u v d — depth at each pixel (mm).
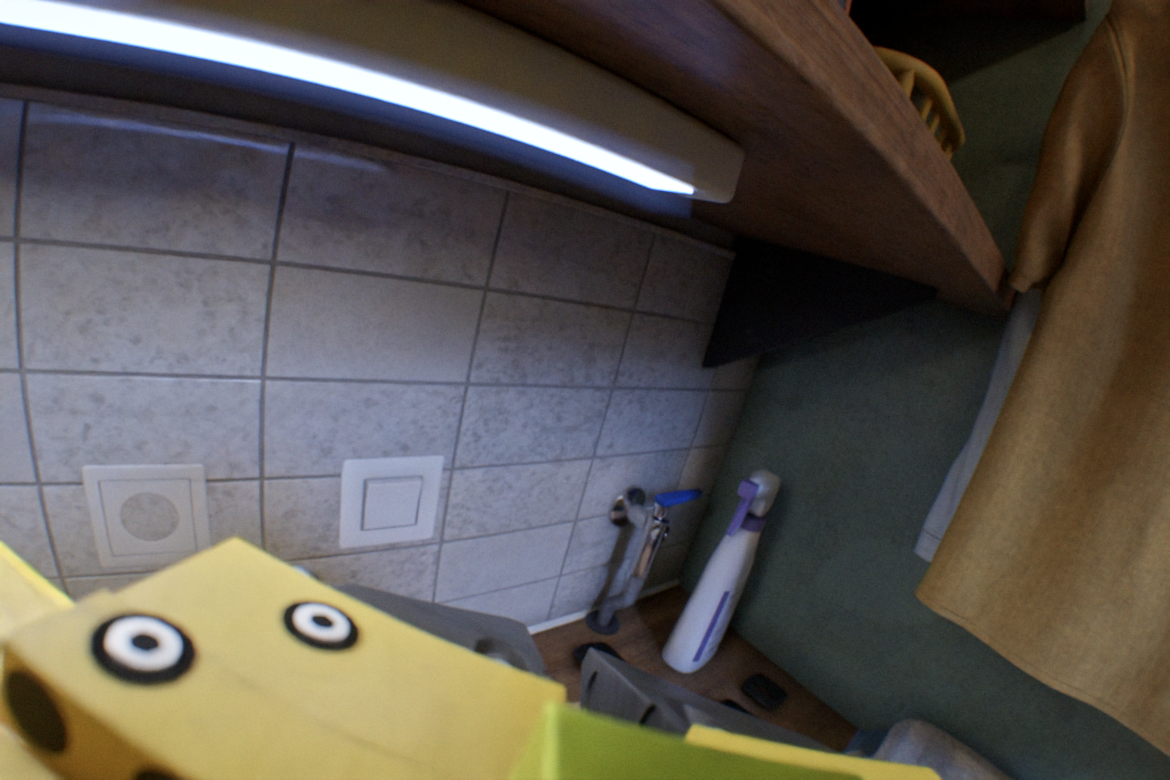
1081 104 223
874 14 385
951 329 444
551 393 439
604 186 402
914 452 470
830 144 129
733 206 316
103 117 179
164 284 230
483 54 99
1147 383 207
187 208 225
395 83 94
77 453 221
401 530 392
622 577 617
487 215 343
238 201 242
